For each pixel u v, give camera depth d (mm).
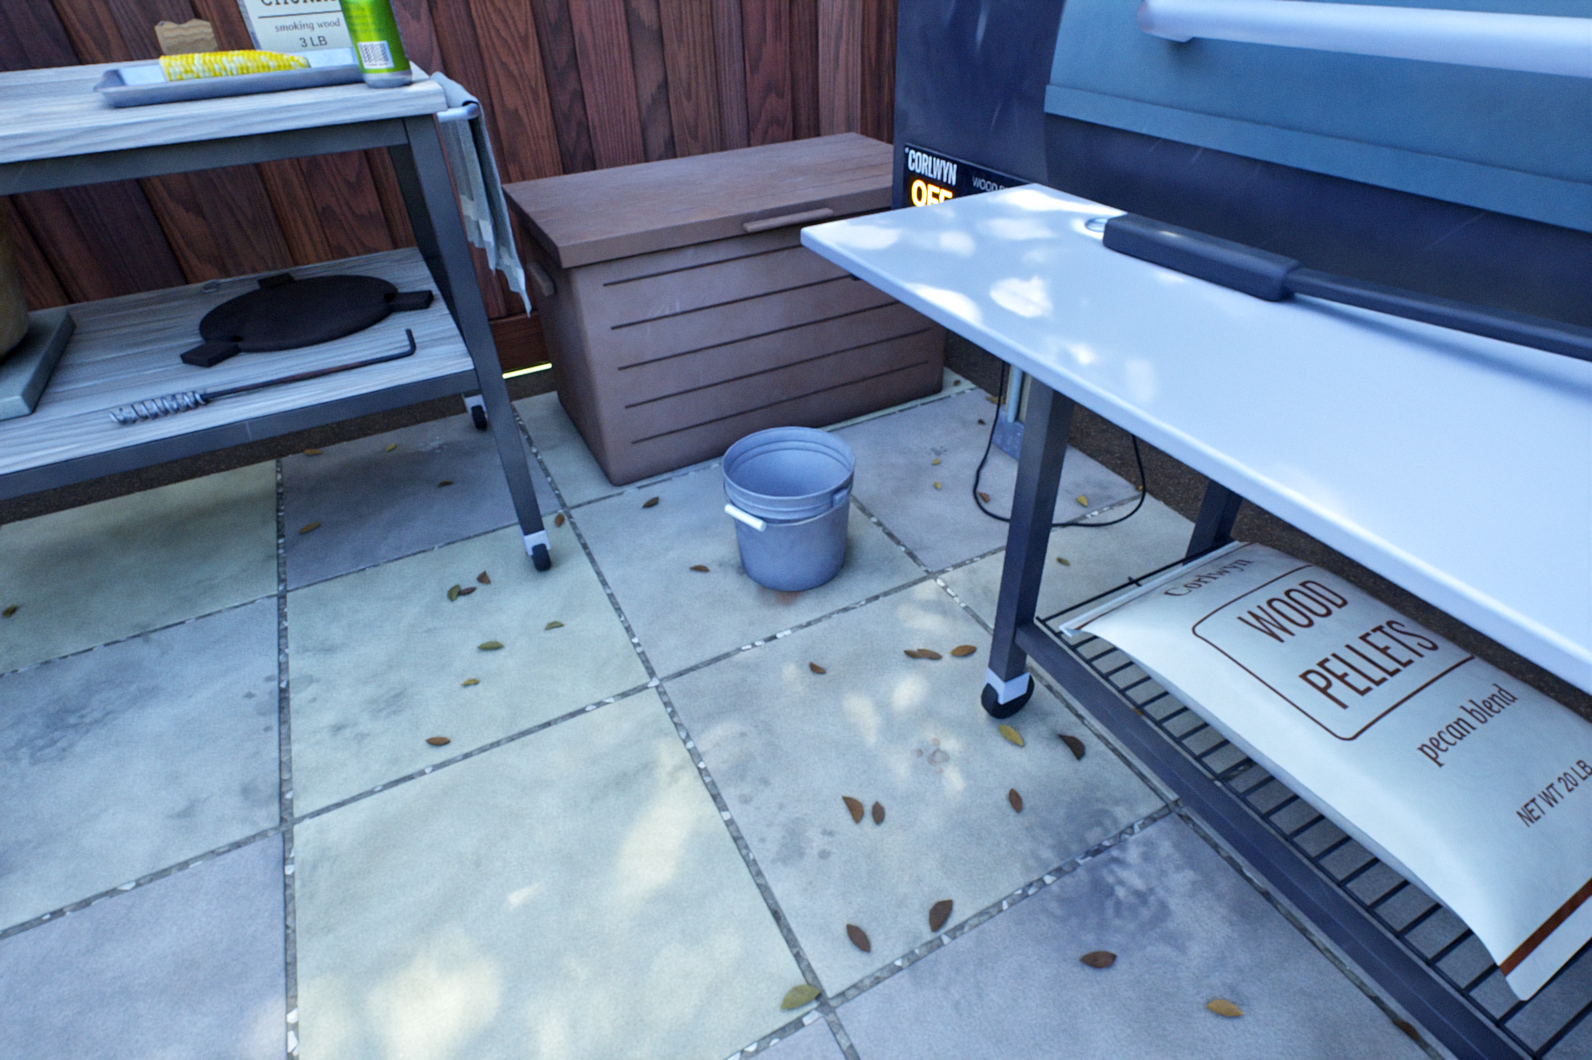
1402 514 353
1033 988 979
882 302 1954
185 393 1226
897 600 1541
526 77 2043
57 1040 970
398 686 1408
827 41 2338
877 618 1504
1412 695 886
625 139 2225
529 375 2415
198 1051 955
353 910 1086
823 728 1304
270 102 1067
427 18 1892
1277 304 540
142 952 1051
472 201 1542
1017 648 1198
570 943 1041
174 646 1506
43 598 1631
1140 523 1706
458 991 999
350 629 1528
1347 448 397
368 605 1581
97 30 1667
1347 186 572
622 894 1091
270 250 1985
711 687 1382
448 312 1521
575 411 2021
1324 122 569
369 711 1365
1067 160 795
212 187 1871
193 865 1151
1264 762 921
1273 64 589
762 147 2125
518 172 2146
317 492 1908
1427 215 535
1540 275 495
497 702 1371
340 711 1367
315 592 1617
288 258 2010
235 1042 962
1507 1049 720
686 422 1875
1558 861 771
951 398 2173
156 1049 958
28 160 988
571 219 1660
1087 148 765
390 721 1346
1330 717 877
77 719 1372
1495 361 465
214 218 1902
